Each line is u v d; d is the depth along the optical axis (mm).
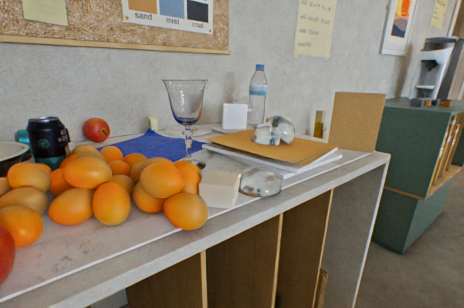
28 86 632
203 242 311
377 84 1793
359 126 622
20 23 583
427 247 1709
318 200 605
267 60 1095
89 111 730
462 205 2252
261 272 554
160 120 870
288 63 1180
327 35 1295
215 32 893
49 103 667
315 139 750
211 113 992
